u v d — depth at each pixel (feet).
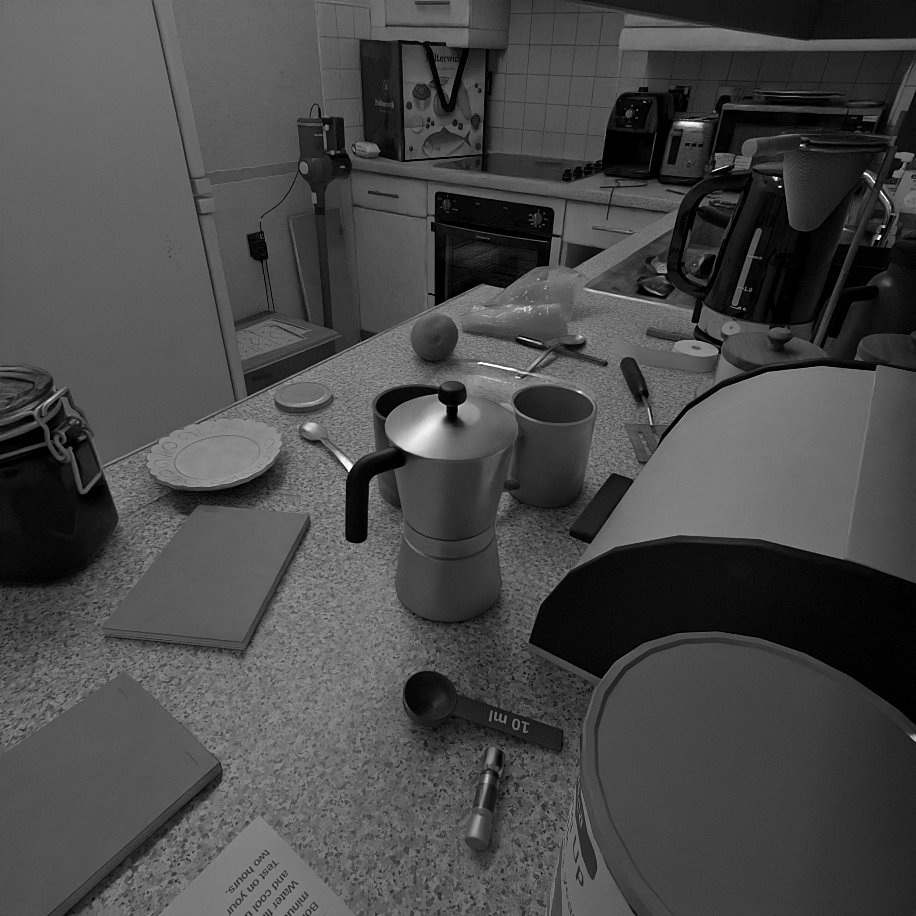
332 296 9.053
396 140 8.177
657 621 1.222
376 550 1.770
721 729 0.734
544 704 1.363
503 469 1.373
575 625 1.353
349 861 1.094
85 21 4.006
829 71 6.858
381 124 8.375
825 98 6.317
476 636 1.516
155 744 1.234
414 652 1.471
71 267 4.358
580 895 0.736
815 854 0.625
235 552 1.704
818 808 0.662
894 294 2.185
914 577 0.955
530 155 8.986
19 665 1.422
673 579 1.155
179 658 1.443
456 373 2.784
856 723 0.747
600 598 1.277
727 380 1.858
